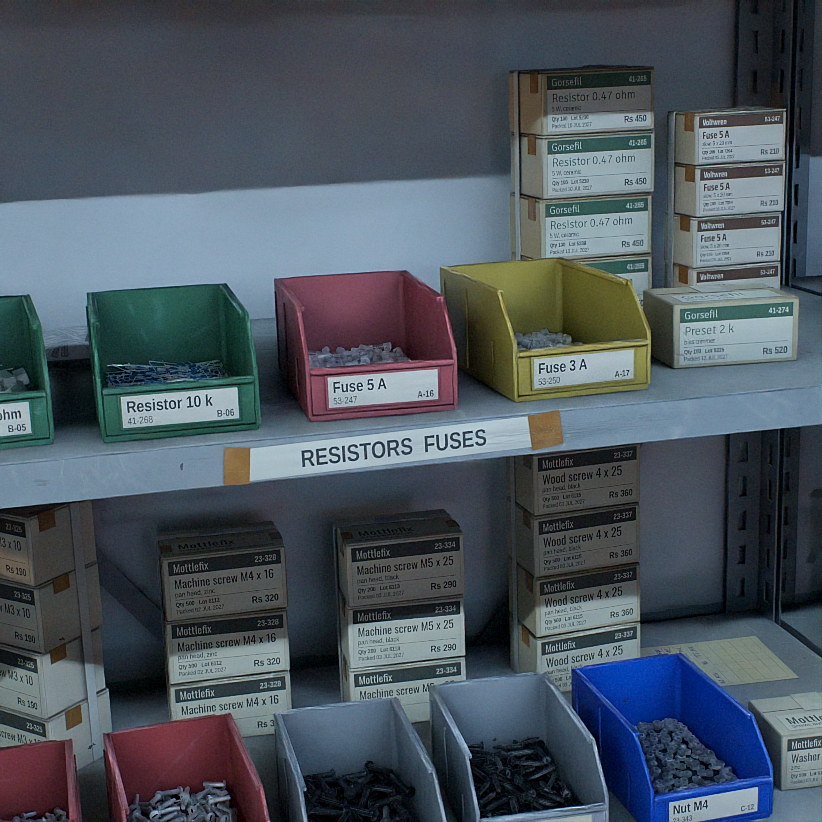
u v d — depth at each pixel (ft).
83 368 3.945
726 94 4.839
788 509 5.208
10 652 4.138
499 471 4.951
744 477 5.187
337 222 4.618
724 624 5.135
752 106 4.822
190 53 4.391
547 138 4.219
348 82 4.526
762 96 4.823
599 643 4.639
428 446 3.286
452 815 3.935
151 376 3.536
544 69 4.367
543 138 4.218
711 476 5.154
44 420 3.171
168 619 4.274
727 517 5.207
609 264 4.364
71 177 4.389
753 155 4.272
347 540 4.322
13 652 4.133
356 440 3.241
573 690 4.226
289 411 3.409
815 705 4.130
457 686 4.157
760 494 5.162
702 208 4.261
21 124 4.320
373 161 4.602
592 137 4.257
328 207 4.600
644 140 4.307
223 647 4.334
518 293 3.923
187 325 3.697
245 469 3.192
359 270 4.672
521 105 4.333
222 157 4.485
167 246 4.506
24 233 4.393
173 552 4.267
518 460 4.553
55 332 4.121
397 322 3.835
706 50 4.787
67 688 4.181
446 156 4.656
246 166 4.509
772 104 4.824
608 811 3.735
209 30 4.389
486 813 3.837
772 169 4.300
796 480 5.188
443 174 4.667
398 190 4.643
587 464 4.488
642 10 4.703
